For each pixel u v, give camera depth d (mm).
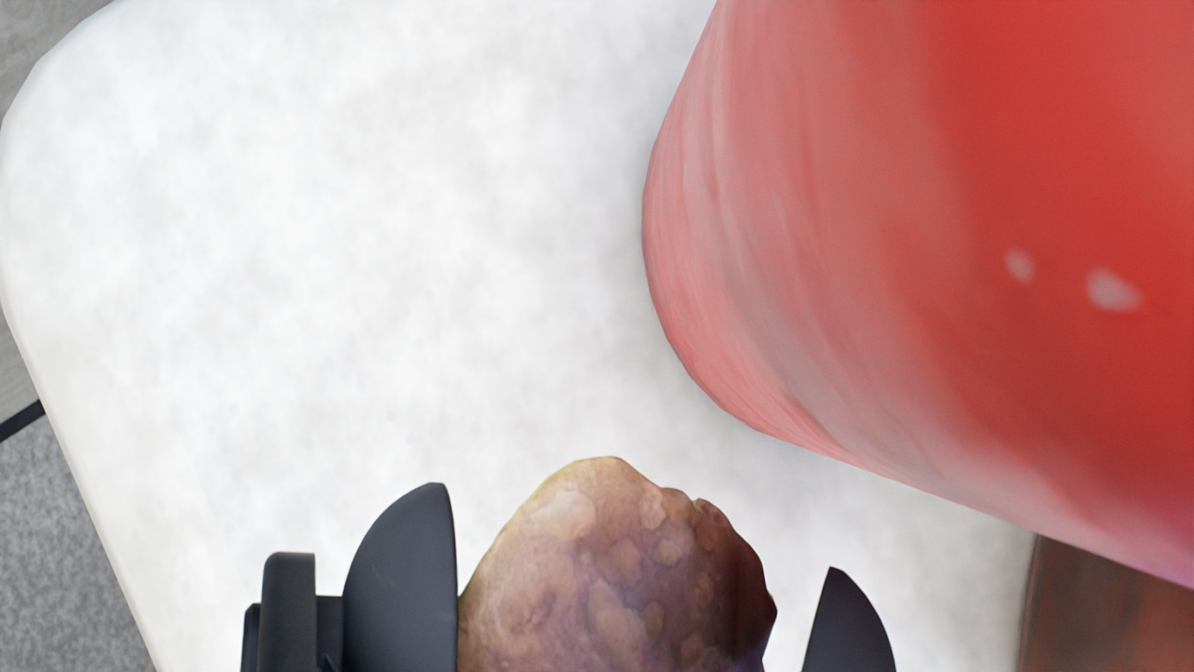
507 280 346
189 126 344
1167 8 68
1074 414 87
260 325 344
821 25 110
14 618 935
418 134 346
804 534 348
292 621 131
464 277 346
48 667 935
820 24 111
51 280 347
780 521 348
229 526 342
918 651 349
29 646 935
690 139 217
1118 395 81
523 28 348
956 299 95
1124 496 91
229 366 343
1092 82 73
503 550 142
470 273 346
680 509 151
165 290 343
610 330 347
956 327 99
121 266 343
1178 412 77
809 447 258
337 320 344
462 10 348
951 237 91
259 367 343
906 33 88
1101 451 87
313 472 343
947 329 102
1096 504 99
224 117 344
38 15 946
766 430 302
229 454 342
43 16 946
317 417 344
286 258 344
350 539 343
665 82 350
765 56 139
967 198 86
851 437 180
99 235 345
